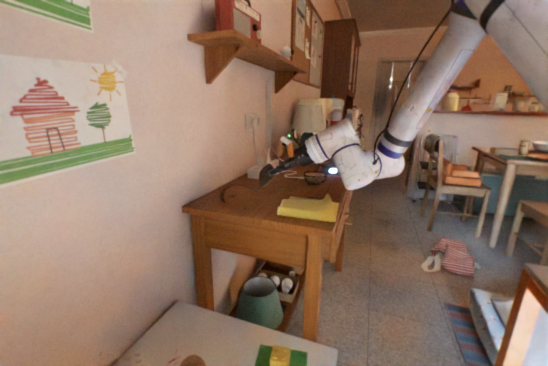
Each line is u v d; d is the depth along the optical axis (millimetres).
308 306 834
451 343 1323
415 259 2052
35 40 469
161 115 766
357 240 2334
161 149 779
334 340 1332
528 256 2113
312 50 2338
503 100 2943
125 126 657
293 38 1782
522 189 2725
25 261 488
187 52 842
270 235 834
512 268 1952
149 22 694
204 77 938
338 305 1567
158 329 794
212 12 944
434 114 3159
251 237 860
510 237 2090
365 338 1345
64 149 531
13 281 474
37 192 495
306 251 791
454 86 5038
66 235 552
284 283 1412
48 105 497
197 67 896
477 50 4901
